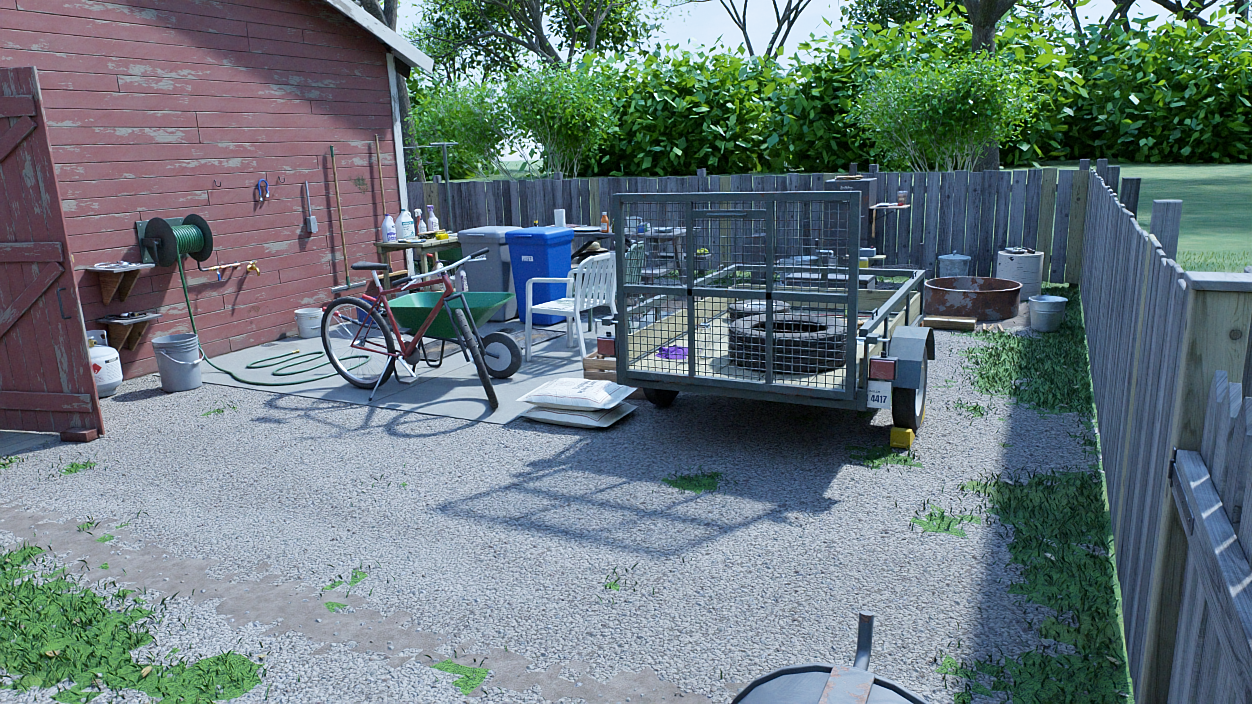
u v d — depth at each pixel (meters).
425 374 6.186
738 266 5.936
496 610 2.972
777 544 3.375
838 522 3.546
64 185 5.875
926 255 9.199
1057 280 8.659
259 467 4.457
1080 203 8.411
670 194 4.028
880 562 3.199
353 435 4.917
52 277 4.831
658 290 4.172
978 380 5.446
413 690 2.543
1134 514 2.618
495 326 7.806
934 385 5.444
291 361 6.751
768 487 3.938
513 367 5.917
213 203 6.928
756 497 3.836
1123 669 2.513
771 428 4.753
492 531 3.597
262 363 6.722
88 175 6.016
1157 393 2.339
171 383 5.978
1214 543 1.259
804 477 4.037
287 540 3.582
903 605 2.902
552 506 3.825
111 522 3.833
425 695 2.519
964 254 9.020
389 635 2.842
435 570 3.272
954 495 3.771
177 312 6.713
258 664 2.702
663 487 3.983
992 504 3.666
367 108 8.386
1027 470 4.022
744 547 3.362
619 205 4.167
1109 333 4.190
